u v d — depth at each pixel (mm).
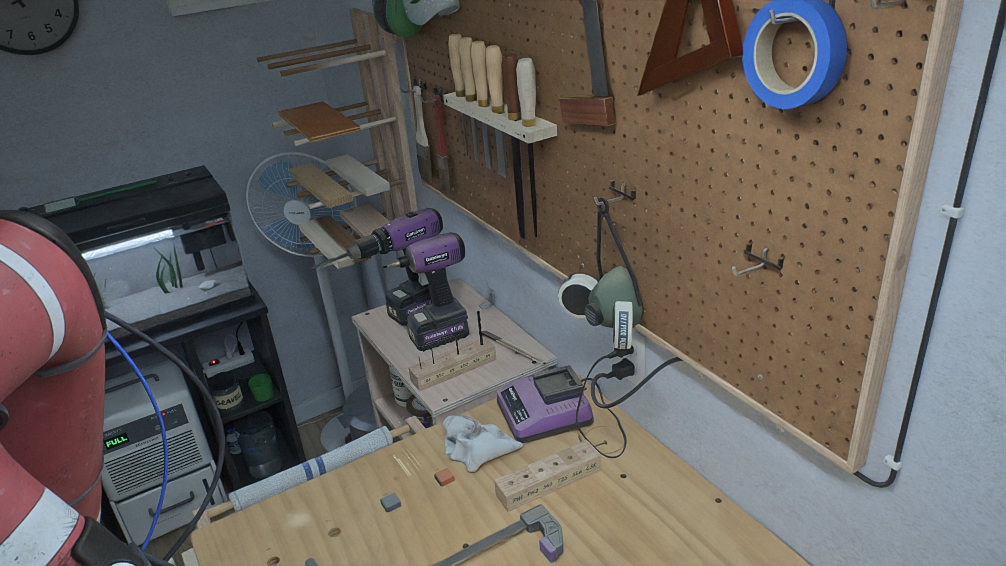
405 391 1843
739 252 997
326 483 1319
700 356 1139
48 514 430
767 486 1138
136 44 2077
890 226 792
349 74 2163
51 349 505
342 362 2573
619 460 1316
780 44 838
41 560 414
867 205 810
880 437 923
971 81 699
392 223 1659
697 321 1118
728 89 924
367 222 2062
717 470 1235
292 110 1933
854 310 866
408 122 1898
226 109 2266
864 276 840
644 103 1066
